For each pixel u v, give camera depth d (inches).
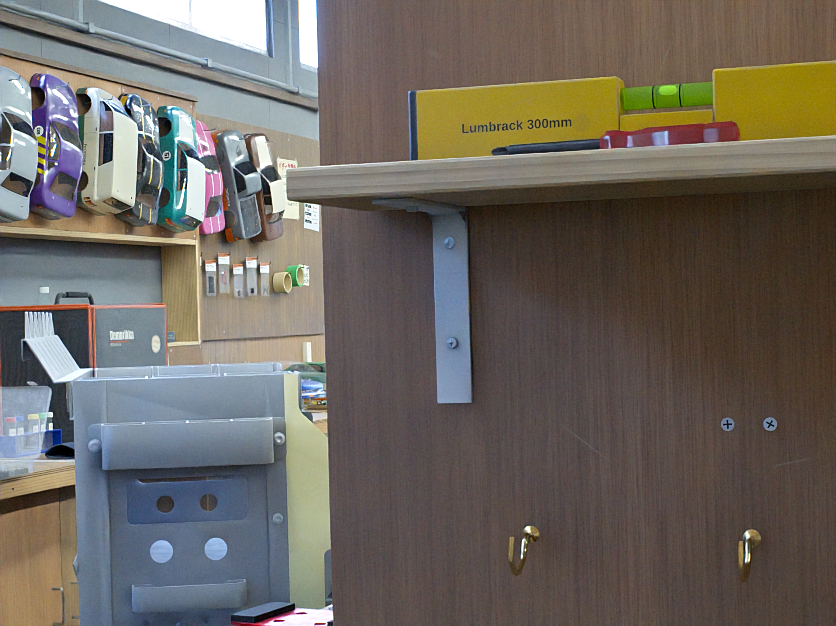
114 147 208.39
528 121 36.71
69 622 166.80
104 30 225.58
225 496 125.37
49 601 163.39
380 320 39.75
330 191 34.97
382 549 39.80
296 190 35.23
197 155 234.08
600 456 38.00
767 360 36.72
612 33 37.80
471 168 33.93
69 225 208.83
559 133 36.51
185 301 242.15
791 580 36.60
